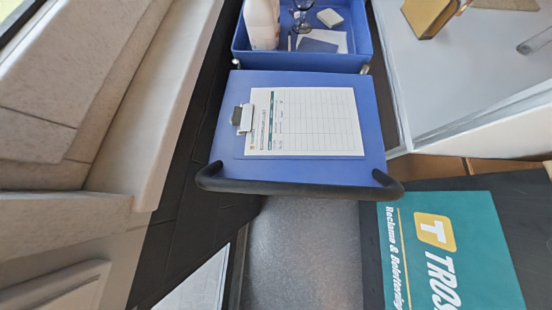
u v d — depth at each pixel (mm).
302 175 266
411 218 585
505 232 318
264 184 188
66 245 125
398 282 625
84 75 173
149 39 266
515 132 232
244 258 1028
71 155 177
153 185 197
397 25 516
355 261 1009
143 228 208
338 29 453
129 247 189
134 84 241
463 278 391
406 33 502
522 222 293
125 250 184
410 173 1181
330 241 1051
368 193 180
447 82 434
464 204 403
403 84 434
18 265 106
